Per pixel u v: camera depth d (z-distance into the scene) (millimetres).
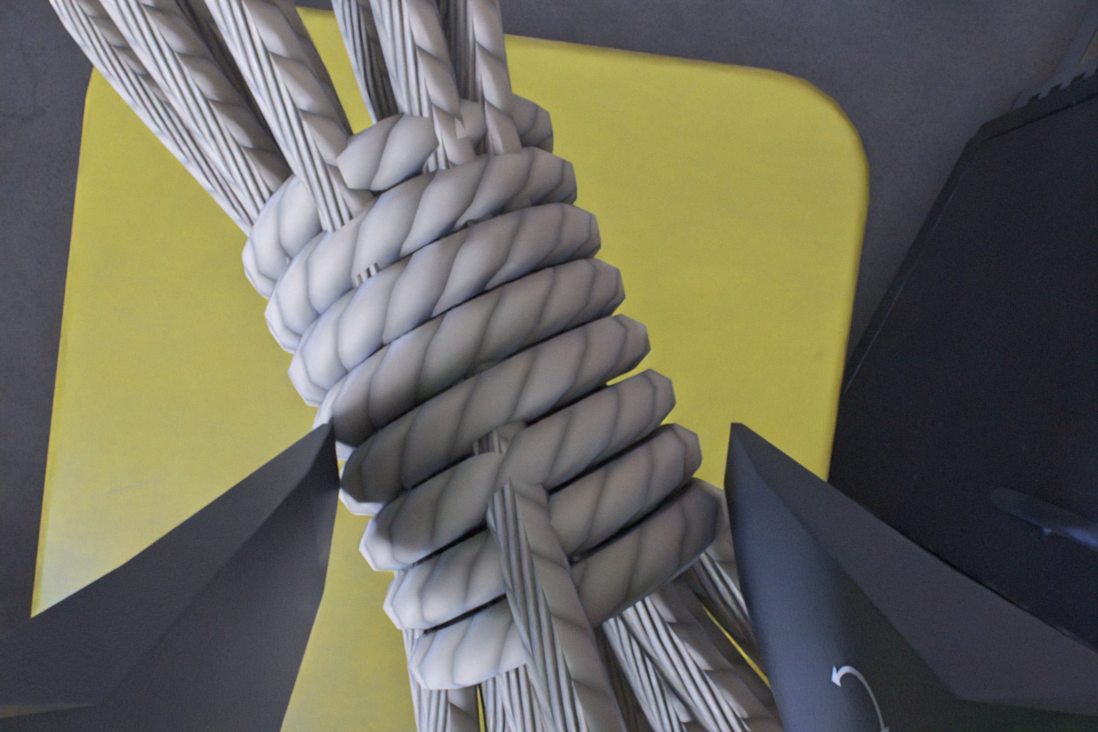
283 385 325
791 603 103
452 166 121
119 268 324
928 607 83
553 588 109
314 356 124
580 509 113
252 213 129
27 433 985
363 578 328
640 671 147
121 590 86
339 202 119
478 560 114
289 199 121
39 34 963
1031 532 499
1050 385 561
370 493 123
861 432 813
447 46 125
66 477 328
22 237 974
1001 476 563
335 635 330
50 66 965
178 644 82
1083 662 76
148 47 125
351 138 121
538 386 116
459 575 115
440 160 121
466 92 125
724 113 319
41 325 979
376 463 119
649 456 121
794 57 955
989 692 72
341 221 119
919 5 951
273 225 124
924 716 77
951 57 953
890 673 82
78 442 327
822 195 320
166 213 323
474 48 123
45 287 977
